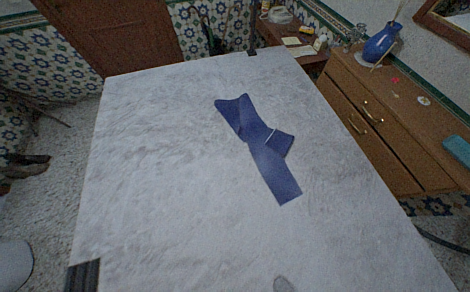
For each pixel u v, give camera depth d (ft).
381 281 1.507
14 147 5.125
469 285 3.524
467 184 1.725
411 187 2.318
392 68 2.769
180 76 3.024
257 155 2.194
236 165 2.136
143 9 4.702
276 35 4.367
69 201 4.550
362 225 1.761
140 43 5.488
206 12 5.308
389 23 2.420
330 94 3.446
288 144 2.215
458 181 1.774
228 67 3.147
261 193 1.954
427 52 2.354
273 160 2.156
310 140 2.320
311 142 2.303
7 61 4.610
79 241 1.687
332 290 1.482
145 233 1.735
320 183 2.007
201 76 3.018
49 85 5.618
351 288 1.486
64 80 5.654
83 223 1.777
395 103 2.346
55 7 4.021
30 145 5.500
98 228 1.754
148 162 2.158
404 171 2.363
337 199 1.907
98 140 2.332
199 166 2.130
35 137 5.670
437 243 3.971
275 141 2.278
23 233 4.118
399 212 1.821
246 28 6.213
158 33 5.405
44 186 4.768
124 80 2.990
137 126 2.455
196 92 2.807
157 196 1.936
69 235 4.112
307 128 2.424
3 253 3.410
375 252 1.629
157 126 2.452
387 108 2.357
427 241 3.999
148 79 2.994
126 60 5.820
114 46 5.293
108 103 2.700
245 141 2.300
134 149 2.256
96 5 4.271
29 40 4.388
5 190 4.587
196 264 1.597
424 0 2.217
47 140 5.602
